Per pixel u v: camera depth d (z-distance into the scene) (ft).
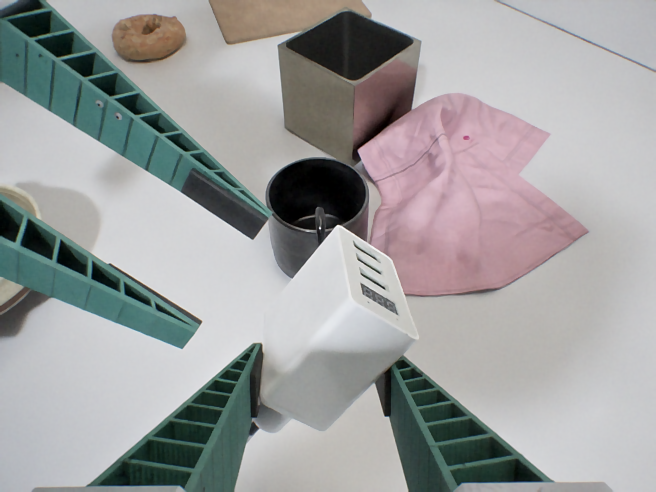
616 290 1.444
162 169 0.613
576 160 1.773
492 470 0.317
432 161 1.579
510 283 1.463
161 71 2.138
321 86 1.604
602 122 1.897
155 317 0.487
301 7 2.424
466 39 2.258
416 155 1.644
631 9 2.038
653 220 1.601
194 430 0.377
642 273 1.478
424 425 0.372
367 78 1.525
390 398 0.523
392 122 1.793
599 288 1.449
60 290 0.489
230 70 2.135
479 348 1.339
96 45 2.268
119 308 0.490
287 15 2.380
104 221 1.629
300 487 1.137
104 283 0.500
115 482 0.311
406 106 1.806
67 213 1.652
